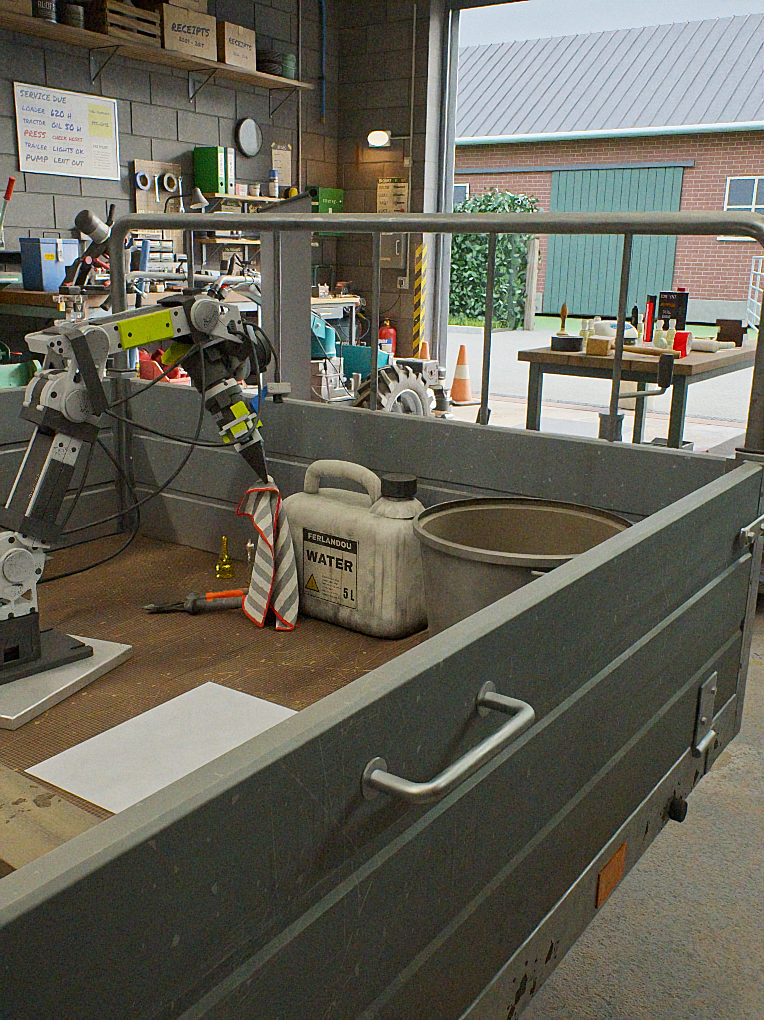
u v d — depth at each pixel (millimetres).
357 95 7884
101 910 435
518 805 800
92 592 1702
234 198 6924
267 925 546
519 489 1518
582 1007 1545
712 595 1182
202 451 1896
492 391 8447
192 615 1606
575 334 14775
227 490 1879
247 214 1721
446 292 8169
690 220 1292
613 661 943
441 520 1372
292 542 1592
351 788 587
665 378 1981
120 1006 455
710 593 1173
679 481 1372
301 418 1739
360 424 1668
